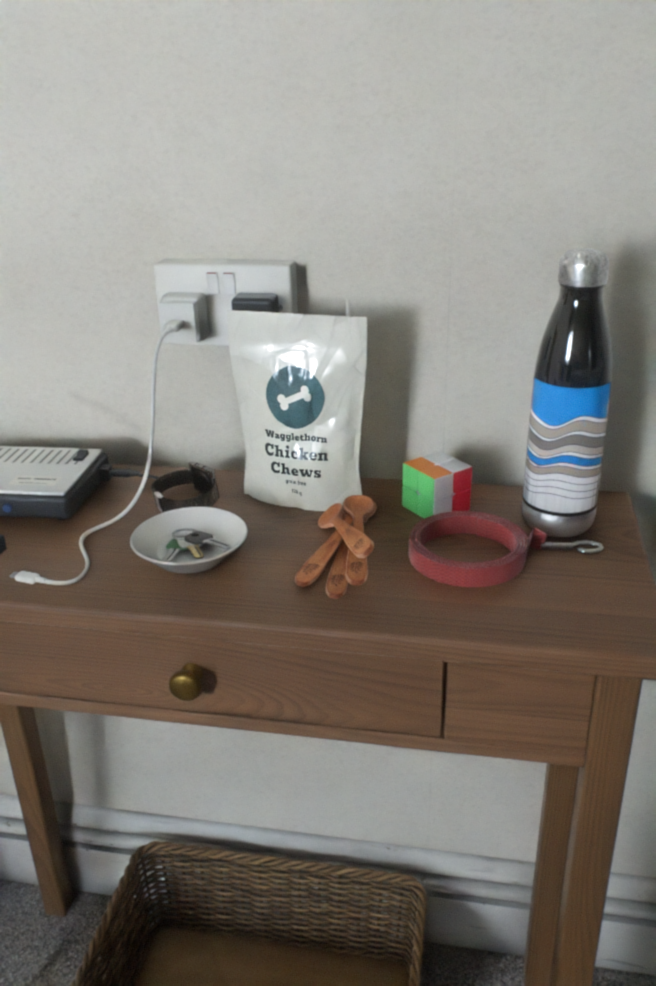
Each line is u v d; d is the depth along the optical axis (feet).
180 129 2.880
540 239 2.825
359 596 2.490
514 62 2.620
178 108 2.853
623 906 3.941
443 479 2.816
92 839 4.382
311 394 2.817
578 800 2.550
